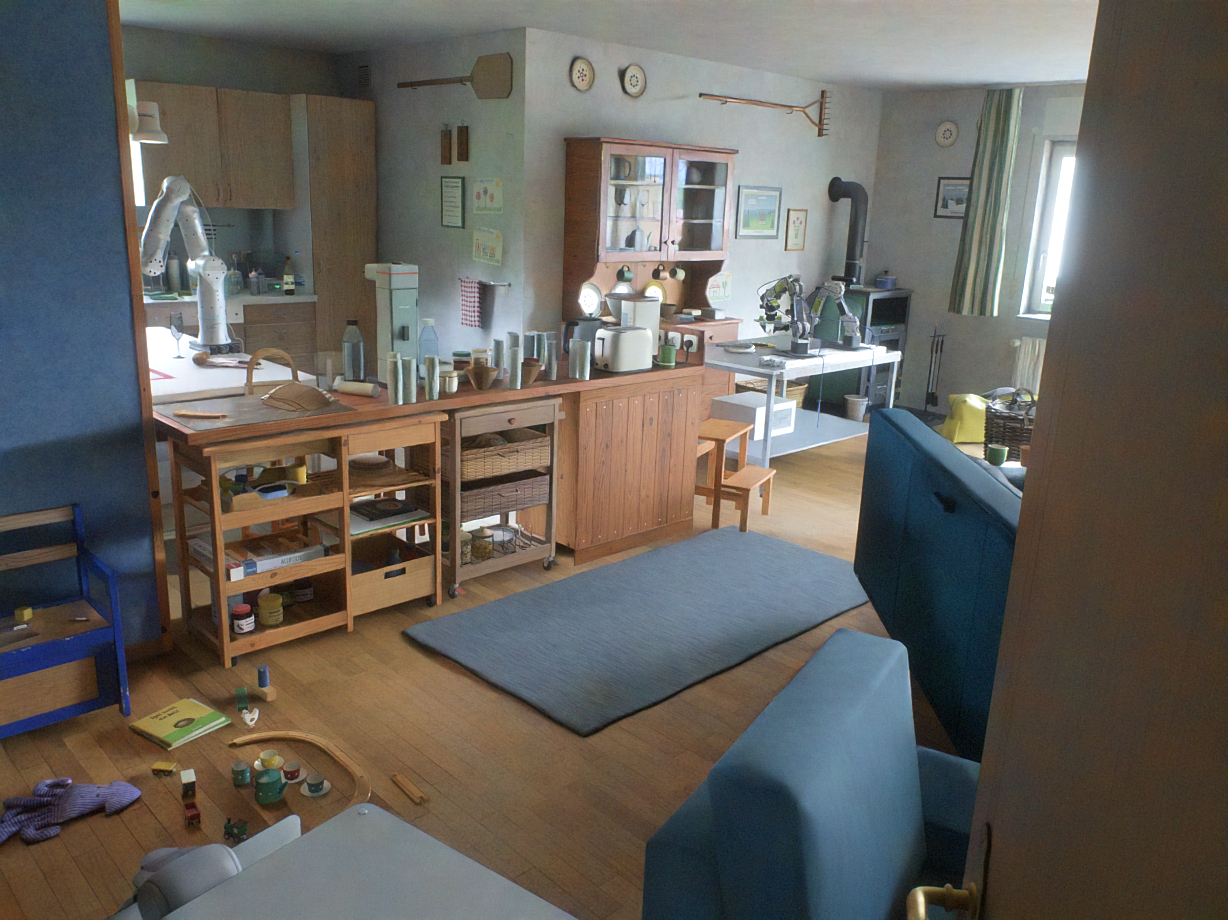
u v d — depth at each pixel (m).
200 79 6.408
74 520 3.122
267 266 6.975
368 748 2.936
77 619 3.007
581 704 3.223
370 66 6.718
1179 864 0.475
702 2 4.639
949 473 3.002
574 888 2.378
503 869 2.435
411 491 4.135
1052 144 7.268
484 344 6.257
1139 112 0.610
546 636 3.712
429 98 6.284
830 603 4.116
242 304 6.288
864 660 1.704
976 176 7.318
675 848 1.427
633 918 2.287
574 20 5.257
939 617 2.969
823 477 6.053
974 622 2.674
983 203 7.322
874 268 8.347
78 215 3.000
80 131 2.955
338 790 2.727
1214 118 0.503
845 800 1.445
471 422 3.862
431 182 6.408
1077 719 0.634
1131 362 0.590
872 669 1.679
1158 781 0.506
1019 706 0.767
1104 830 0.573
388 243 6.896
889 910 1.612
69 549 3.134
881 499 3.699
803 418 6.616
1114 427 0.610
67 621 3.008
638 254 6.035
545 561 4.354
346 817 1.206
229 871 1.102
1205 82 0.517
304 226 6.615
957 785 1.850
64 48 2.881
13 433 3.004
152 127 3.157
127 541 3.312
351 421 3.489
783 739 1.439
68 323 3.045
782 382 6.958
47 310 2.997
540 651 3.589
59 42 2.869
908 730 1.741
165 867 1.081
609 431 4.412
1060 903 0.638
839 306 6.018
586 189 5.796
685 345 4.756
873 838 1.541
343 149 6.578
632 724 3.129
